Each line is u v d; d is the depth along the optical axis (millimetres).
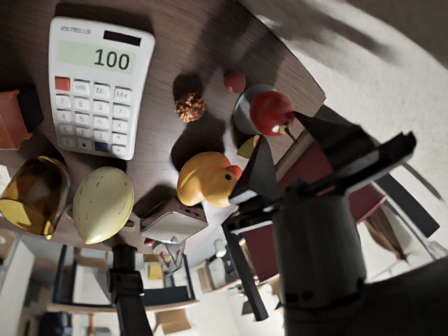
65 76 91
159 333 1688
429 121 60
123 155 168
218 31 128
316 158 380
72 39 76
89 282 1748
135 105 136
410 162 136
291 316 55
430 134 67
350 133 71
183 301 1001
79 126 126
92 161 169
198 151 216
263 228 462
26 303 1409
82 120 122
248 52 150
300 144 395
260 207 127
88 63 94
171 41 122
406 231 974
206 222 283
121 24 97
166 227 253
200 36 127
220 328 2209
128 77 116
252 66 162
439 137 58
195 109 151
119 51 99
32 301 1643
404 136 59
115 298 203
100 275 1970
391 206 526
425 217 116
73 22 67
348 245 60
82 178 178
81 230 108
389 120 118
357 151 69
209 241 2319
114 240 299
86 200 119
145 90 144
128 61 107
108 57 98
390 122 119
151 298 921
